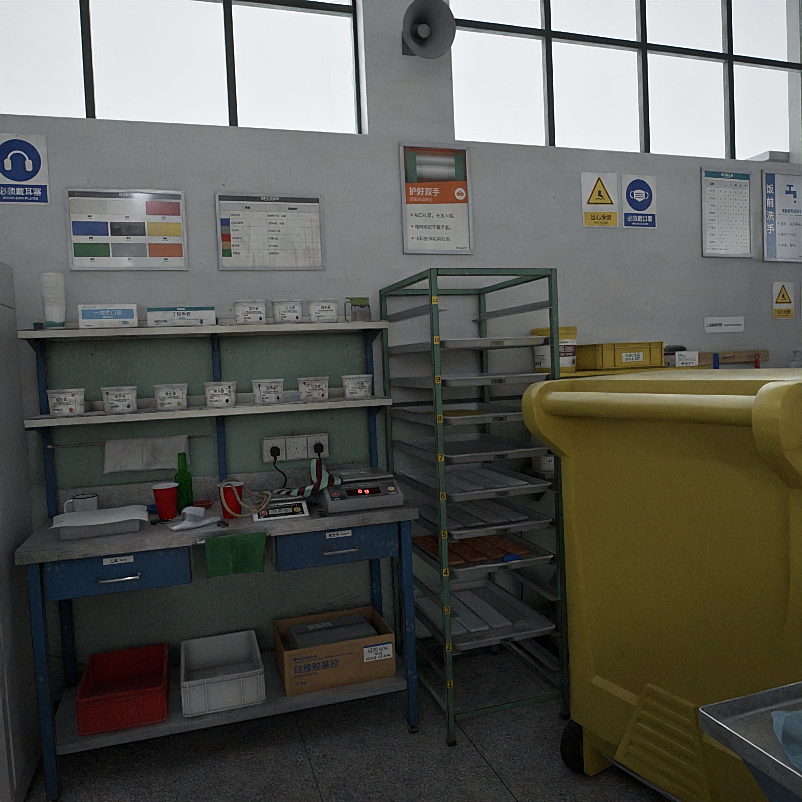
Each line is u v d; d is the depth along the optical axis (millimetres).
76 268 2515
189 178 2631
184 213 2623
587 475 2011
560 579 2480
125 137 2554
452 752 2336
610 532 1950
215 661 2631
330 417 2842
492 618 2640
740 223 3449
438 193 2941
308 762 2313
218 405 2452
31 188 2461
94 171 2526
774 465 1402
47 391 2297
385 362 2876
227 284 2693
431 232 2939
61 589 2078
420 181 2914
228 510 2307
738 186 3435
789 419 1328
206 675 2550
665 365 3145
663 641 1815
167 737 2508
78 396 2322
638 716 1872
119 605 2622
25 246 2467
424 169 2917
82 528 2145
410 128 2896
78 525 2110
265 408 2481
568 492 2058
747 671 1603
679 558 1748
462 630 2534
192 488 2666
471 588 3028
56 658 2560
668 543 1774
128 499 2595
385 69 2851
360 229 2849
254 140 2700
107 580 2082
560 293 3153
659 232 3307
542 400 1974
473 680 2861
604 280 3223
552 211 3122
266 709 2309
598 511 1984
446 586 2341
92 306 2319
